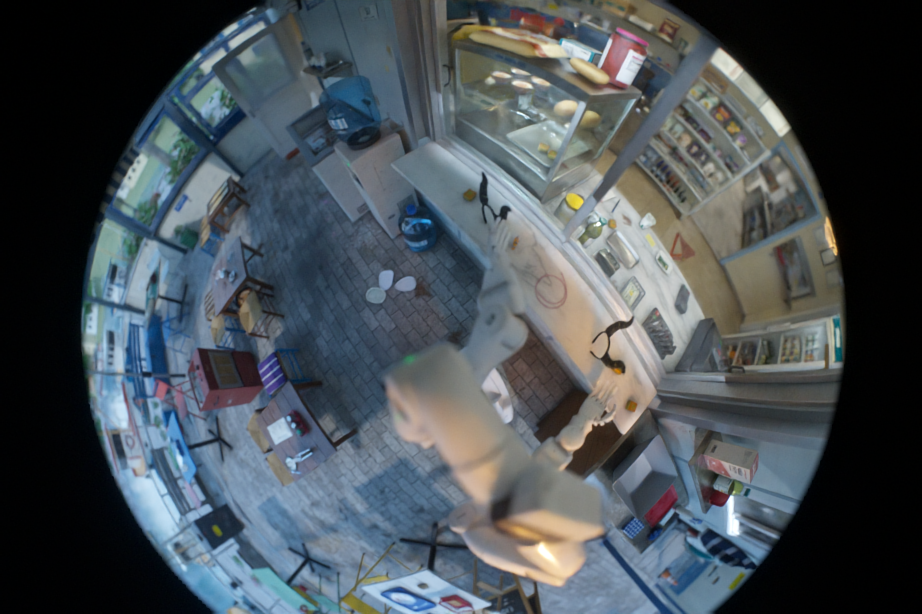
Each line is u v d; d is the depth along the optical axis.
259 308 1.514
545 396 1.729
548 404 1.720
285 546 1.391
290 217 1.959
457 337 1.790
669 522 0.716
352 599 0.767
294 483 1.571
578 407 1.442
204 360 1.057
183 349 1.728
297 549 1.402
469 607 0.760
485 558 0.325
